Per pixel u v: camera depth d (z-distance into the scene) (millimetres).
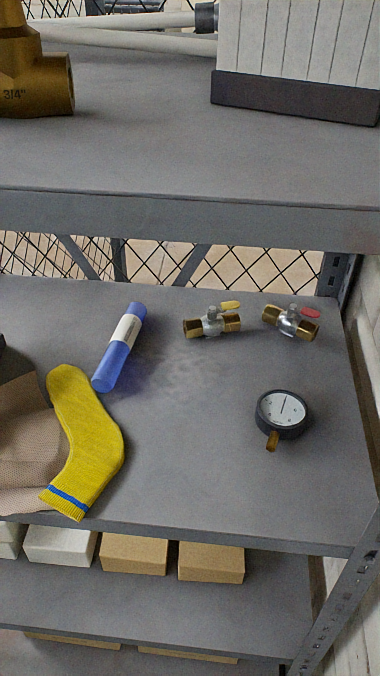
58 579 860
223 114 363
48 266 2510
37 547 838
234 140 324
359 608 688
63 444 588
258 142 322
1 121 346
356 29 314
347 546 506
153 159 299
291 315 726
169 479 561
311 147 316
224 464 577
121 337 693
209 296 821
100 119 352
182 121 351
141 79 431
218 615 819
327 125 348
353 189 271
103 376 637
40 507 527
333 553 519
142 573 864
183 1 3817
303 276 2469
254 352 721
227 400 651
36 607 825
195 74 446
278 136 330
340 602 596
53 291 827
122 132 333
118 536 857
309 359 711
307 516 529
